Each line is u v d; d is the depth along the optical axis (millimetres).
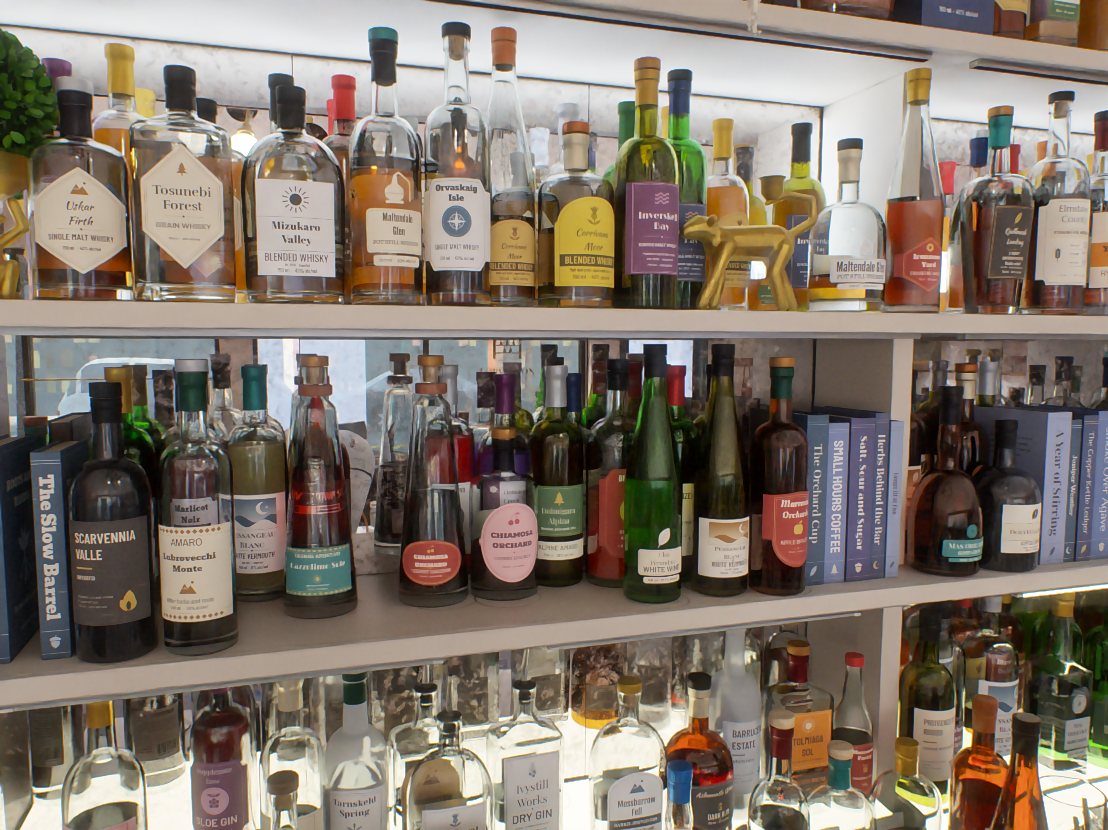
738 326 1046
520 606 1071
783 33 1048
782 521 1101
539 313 967
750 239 1059
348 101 1088
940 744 1258
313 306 891
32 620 958
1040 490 1268
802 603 1111
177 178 851
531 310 963
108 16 997
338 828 1036
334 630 980
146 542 893
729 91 1289
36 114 877
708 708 1176
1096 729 1384
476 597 1109
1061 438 1264
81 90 841
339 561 1027
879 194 1251
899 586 1162
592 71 1196
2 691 834
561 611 1051
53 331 835
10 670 859
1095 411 1289
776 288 1069
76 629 879
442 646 967
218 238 869
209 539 888
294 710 999
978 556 1207
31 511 966
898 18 1132
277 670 913
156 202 847
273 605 1074
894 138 1218
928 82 1146
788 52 1117
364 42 1082
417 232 938
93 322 829
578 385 1228
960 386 1211
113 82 973
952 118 1441
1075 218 1201
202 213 862
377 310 911
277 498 1083
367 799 1036
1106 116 1239
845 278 1105
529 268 1016
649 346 1071
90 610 867
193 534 880
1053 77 1192
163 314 848
